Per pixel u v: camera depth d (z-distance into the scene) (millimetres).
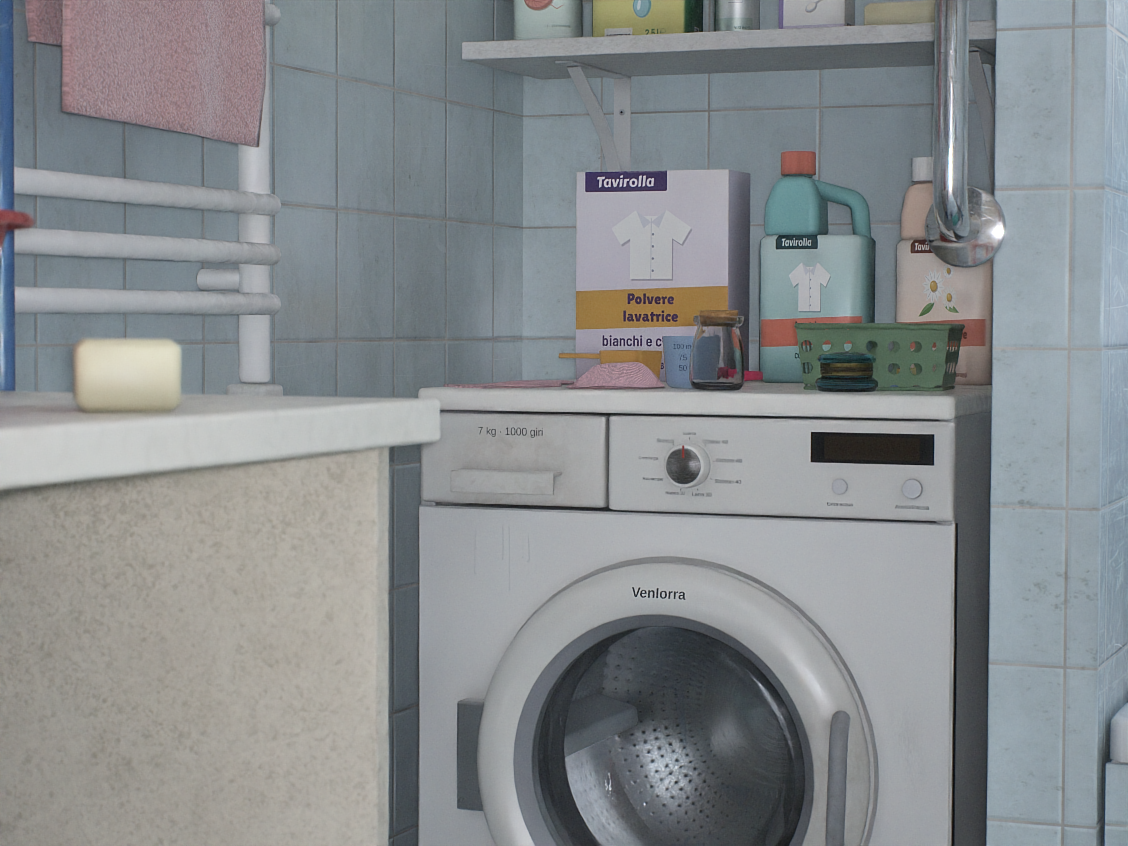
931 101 3043
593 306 3008
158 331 2389
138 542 1744
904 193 3060
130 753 1754
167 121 2187
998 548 2289
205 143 2467
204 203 2288
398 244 2896
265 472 1704
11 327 1923
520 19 3097
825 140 3096
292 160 2642
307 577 1695
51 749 1779
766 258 2929
